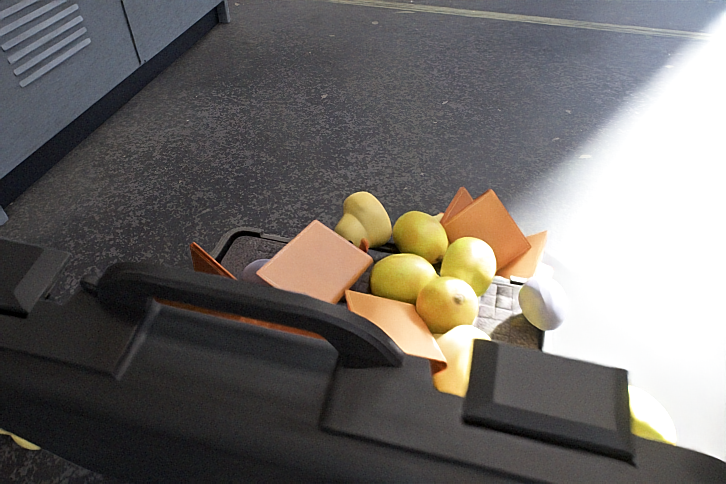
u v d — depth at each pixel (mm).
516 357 248
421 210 979
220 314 576
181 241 912
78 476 620
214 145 1129
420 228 738
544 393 238
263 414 247
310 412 246
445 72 1390
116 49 1111
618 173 1070
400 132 1174
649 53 1489
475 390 242
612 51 1496
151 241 911
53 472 623
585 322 792
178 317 279
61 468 626
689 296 832
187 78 1351
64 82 987
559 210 983
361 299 616
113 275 251
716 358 748
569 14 1699
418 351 537
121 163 1077
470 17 1672
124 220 950
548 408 234
